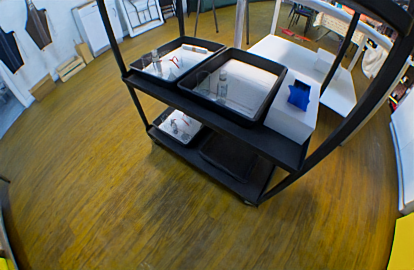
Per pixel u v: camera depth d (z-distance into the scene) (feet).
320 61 3.307
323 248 1.869
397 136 2.669
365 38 2.621
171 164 2.932
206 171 2.205
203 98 1.304
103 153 3.086
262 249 2.035
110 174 2.814
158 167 2.900
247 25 5.030
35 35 3.319
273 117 1.203
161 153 3.068
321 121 3.458
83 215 2.313
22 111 4.404
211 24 7.612
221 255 2.031
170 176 2.798
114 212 2.400
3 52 2.267
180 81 1.435
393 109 3.690
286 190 2.562
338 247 1.806
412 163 1.697
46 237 1.912
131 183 2.719
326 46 6.912
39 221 2.074
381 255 1.346
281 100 1.178
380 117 3.610
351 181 2.496
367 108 0.461
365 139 3.091
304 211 2.309
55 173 2.777
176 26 7.585
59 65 5.201
